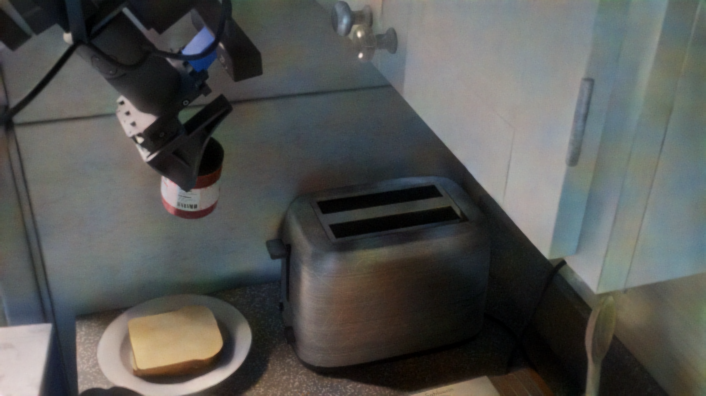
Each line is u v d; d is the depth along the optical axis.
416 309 1.011
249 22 1.007
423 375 1.036
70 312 1.143
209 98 1.043
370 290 0.971
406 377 1.031
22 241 1.064
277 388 1.007
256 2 0.997
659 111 0.399
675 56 0.384
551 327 1.077
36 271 1.105
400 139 1.173
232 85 1.044
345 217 1.002
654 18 0.376
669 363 0.880
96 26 0.704
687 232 0.453
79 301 1.138
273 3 1.005
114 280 1.139
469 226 0.996
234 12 0.995
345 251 0.942
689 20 0.375
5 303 1.103
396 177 1.206
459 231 0.986
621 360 0.931
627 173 0.414
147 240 1.123
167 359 1.000
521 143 0.475
